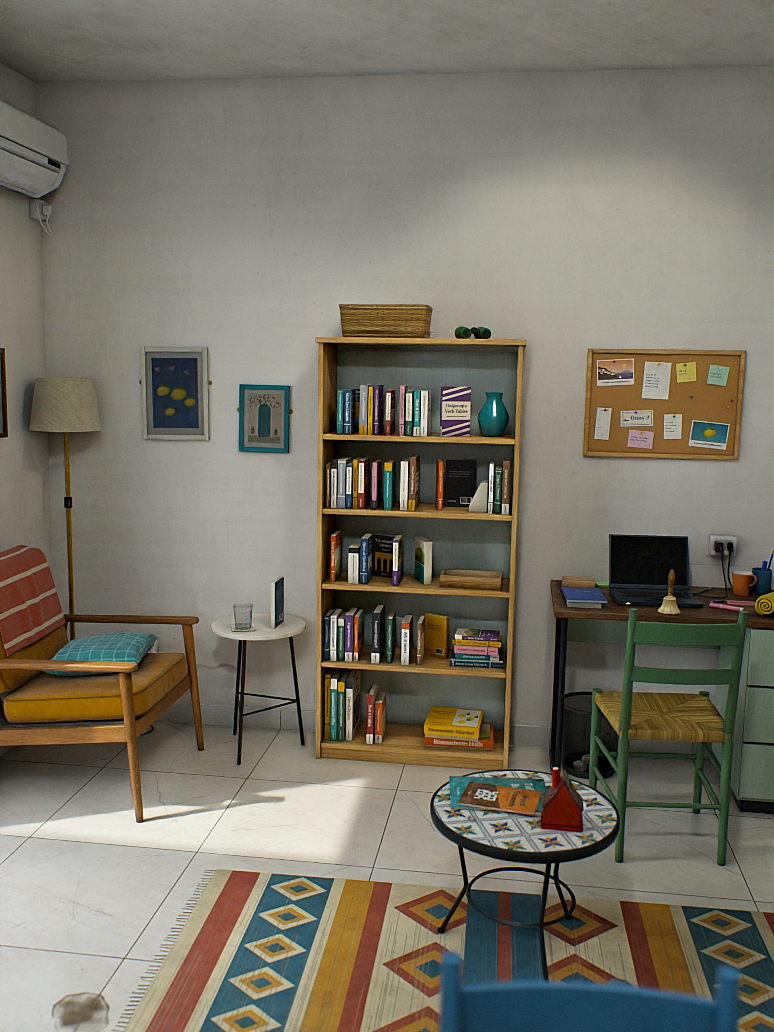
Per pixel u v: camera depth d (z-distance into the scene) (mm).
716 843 3369
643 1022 1237
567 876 3130
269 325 4114
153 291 4163
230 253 4093
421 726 4236
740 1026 2416
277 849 3272
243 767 3939
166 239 4123
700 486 3962
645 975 2615
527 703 4194
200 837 3346
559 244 3902
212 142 4037
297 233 4042
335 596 4225
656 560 3871
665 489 3983
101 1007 2451
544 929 2822
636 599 3679
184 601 4347
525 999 1244
